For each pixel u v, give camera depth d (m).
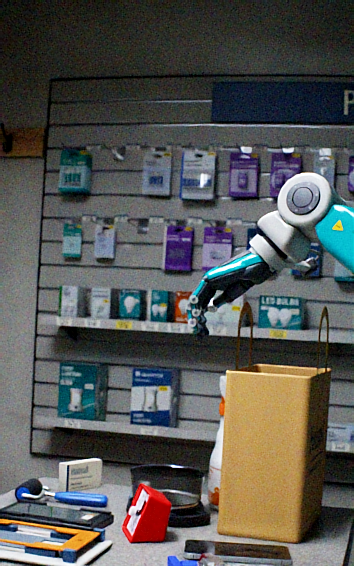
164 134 2.689
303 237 0.858
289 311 2.489
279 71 2.608
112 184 2.736
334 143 2.550
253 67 2.630
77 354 2.775
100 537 1.170
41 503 1.350
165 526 1.219
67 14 2.792
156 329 2.540
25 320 2.842
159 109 2.692
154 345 2.707
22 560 1.073
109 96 2.736
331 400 2.564
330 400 2.565
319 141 2.561
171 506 1.223
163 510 1.216
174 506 1.342
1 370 2.868
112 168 2.736
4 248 2.859
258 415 1.259
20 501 1.361
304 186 0.836
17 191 2.845
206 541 1.202
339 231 0.812
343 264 0.809
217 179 2.646
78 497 1.418
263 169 2.608
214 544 1.189
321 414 1.357
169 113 2.684
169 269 2.679
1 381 2.869
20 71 2.838
